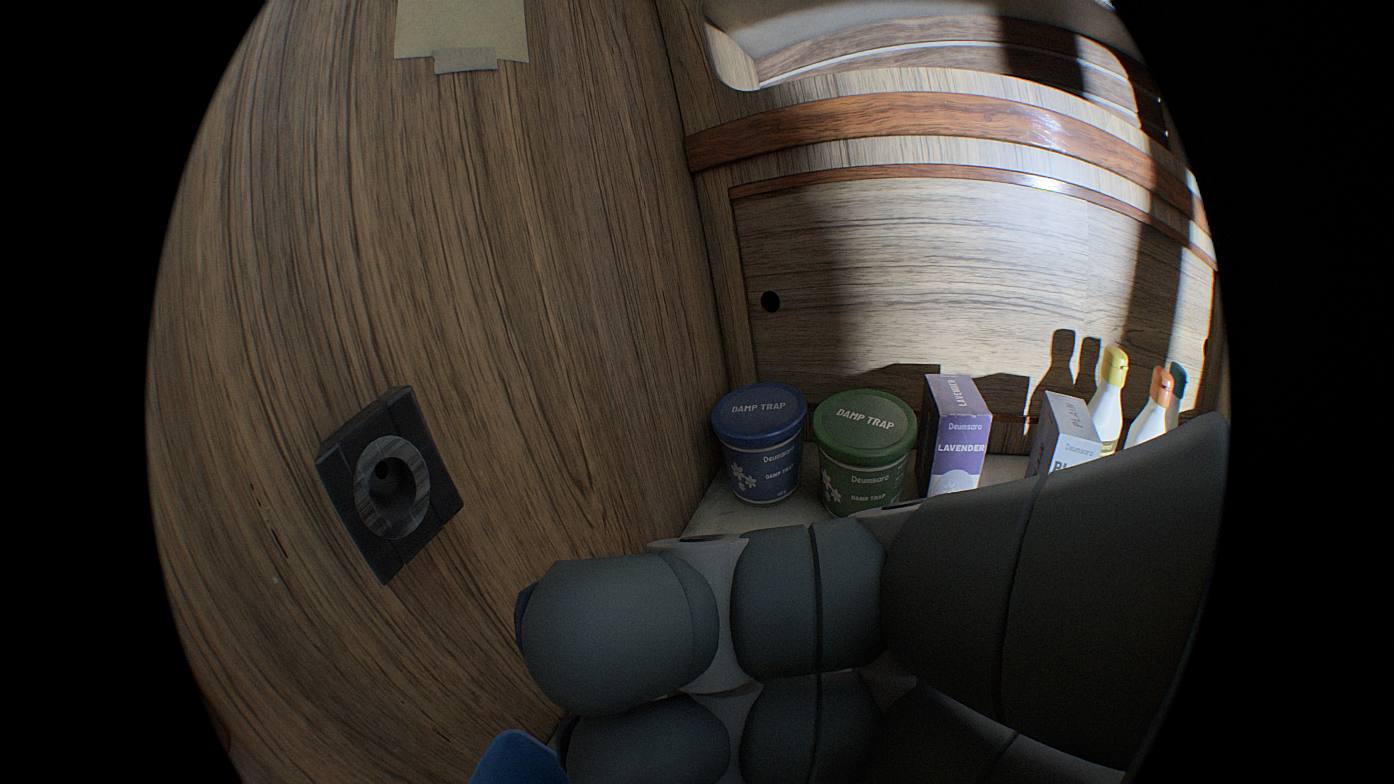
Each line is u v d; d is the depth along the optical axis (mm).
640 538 303
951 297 276
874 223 291
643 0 248
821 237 326
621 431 278
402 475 117
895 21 334
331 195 77
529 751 127
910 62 364
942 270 271
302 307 74
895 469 262
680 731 50
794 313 380
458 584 152
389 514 95
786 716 54
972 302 264
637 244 283
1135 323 120
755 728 54
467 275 155
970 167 206
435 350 143
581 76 202
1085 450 138
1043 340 223
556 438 219
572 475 232
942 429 237
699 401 392
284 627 53
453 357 152
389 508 100
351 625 90
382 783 73
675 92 319
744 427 340
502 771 113
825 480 312
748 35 455
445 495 113
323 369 88
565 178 207
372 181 95
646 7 255
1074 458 149
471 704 146
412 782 92
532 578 200
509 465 187
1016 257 214
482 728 149
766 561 55
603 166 238
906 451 252
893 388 353
